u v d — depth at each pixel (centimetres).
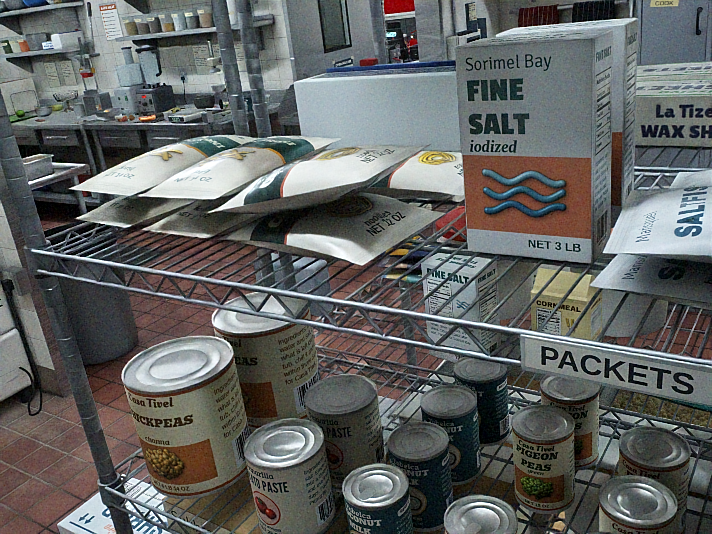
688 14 292.1
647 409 143.9
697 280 52.3
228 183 80.0
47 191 653.5
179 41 570.4
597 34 58.7
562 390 94.4
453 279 118.8
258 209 72.8
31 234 90.9
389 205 76.4
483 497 76.9
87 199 604.3
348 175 66.7
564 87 59.9
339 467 97.2
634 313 124.5
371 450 97.6
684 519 81.9
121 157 612.4
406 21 894.5
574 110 60.2
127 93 562.5
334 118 122.3
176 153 93.8
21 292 309.2
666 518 71.0
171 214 92.1
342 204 76.0
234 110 120.1
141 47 574.2
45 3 618.1
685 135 97.6
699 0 288.1
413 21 891.1
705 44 292.8
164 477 99.5
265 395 110.7
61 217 654.1
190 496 99.8
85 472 278.4
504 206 67.2
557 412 90.0
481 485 105.3
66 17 618.8
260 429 93.0
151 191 82.8
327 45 487.6
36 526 251.9
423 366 322.3
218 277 459.8
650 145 101.1
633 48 68.3
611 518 72.2
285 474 85.2
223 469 100.1
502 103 63.5
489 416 100.7
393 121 116.3
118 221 88.7
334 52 443.7
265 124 125.6
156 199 92.2
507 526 72.7
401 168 88.5
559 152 62.3
